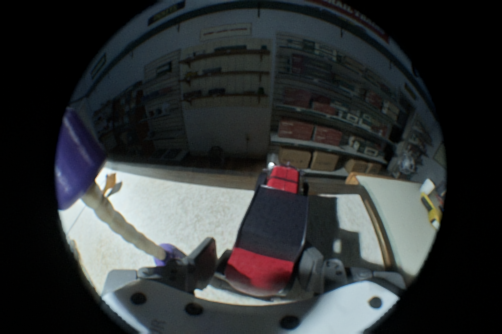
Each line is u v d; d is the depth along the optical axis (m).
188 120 1.643
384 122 1.143
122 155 1.810
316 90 1.207
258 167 1.824
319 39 0.680
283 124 1.372
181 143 1.895
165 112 1.317
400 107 0.616
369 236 0.113
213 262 0.076
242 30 0.745
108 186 0.147
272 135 1.522
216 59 1.046
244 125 1.669
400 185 0.244
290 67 0.966
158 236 0.119
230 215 0.160
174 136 1.517
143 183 0.191
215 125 1.691
